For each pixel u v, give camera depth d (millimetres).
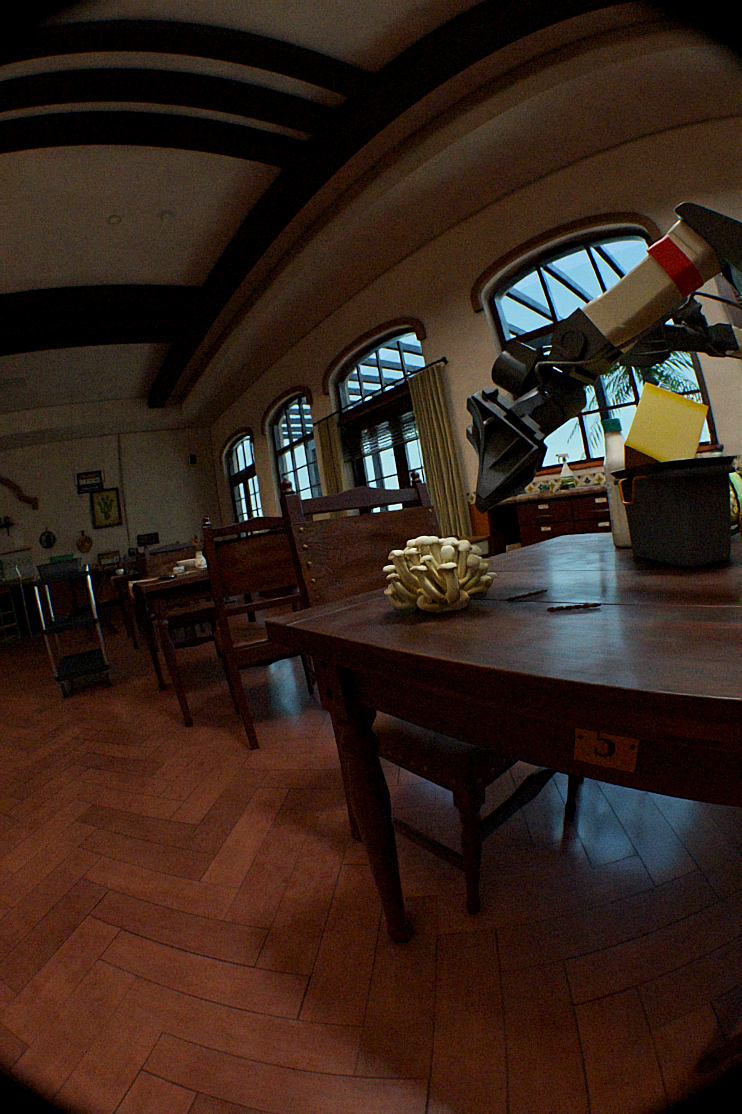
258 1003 444
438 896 738
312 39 953
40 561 6375
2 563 5823
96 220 2240
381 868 580
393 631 421
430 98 1620
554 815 931
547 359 416
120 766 1469
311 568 937
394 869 589
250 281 4137
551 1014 335
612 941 458
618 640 272
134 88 910
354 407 4762
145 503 7745
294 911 731
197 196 2440
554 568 620
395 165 2299
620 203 1800
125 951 525
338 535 1001
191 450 8346
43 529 6419
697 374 1950
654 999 265
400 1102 195
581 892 629
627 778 249
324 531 977
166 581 1810
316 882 835
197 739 1740
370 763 567
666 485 439
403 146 2169
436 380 3484
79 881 736
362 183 2619
